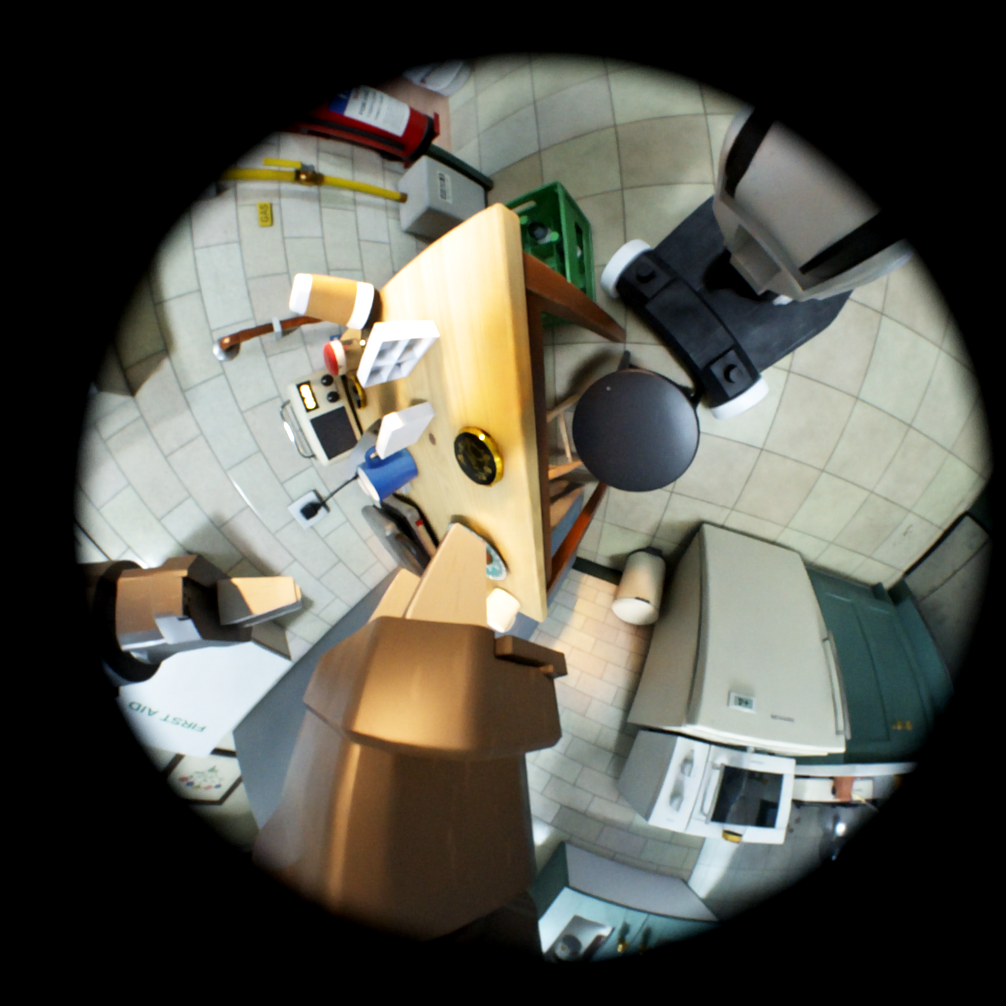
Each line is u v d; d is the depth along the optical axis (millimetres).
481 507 318
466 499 329
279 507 328
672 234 233
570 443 987
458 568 80
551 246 420
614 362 669
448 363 189
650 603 843
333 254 195
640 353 602
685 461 377
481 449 222
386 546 485
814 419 356
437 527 485
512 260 107
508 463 233
